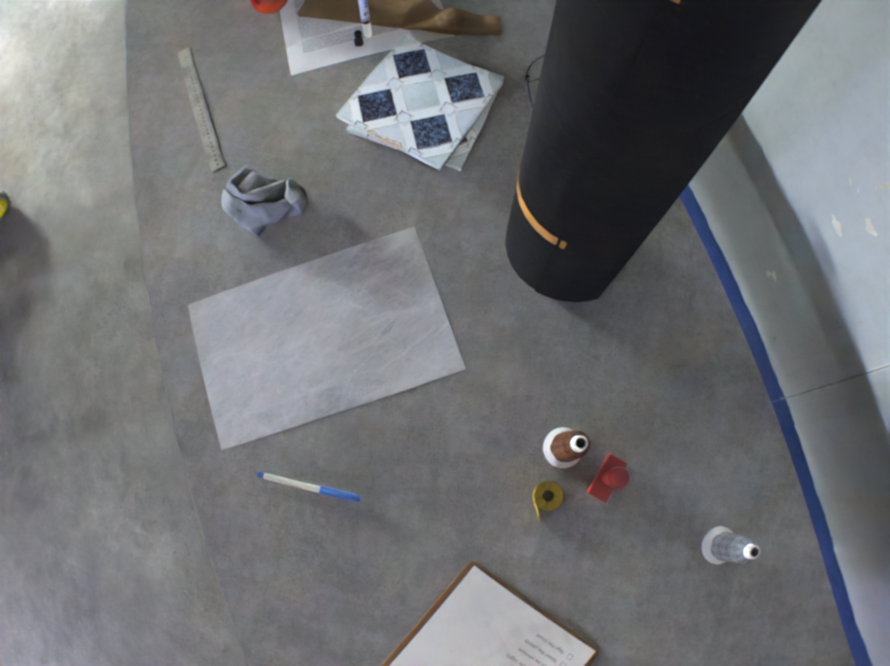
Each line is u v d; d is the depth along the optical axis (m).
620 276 0.831
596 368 0.796
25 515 1.478
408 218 0.856
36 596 1.409
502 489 0.753
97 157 1.813
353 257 0.840
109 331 1.640
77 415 1.569
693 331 0.809
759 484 0.748
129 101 0.929
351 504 0.749
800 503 0.738
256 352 0.803
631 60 0.347
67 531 1.471
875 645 0.940
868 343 0.825
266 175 0.879
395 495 0.752
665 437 0.769
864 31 0.622
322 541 0.735
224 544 0.732
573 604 0.711
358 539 0.736
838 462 0.980
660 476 0.755
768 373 1.172
